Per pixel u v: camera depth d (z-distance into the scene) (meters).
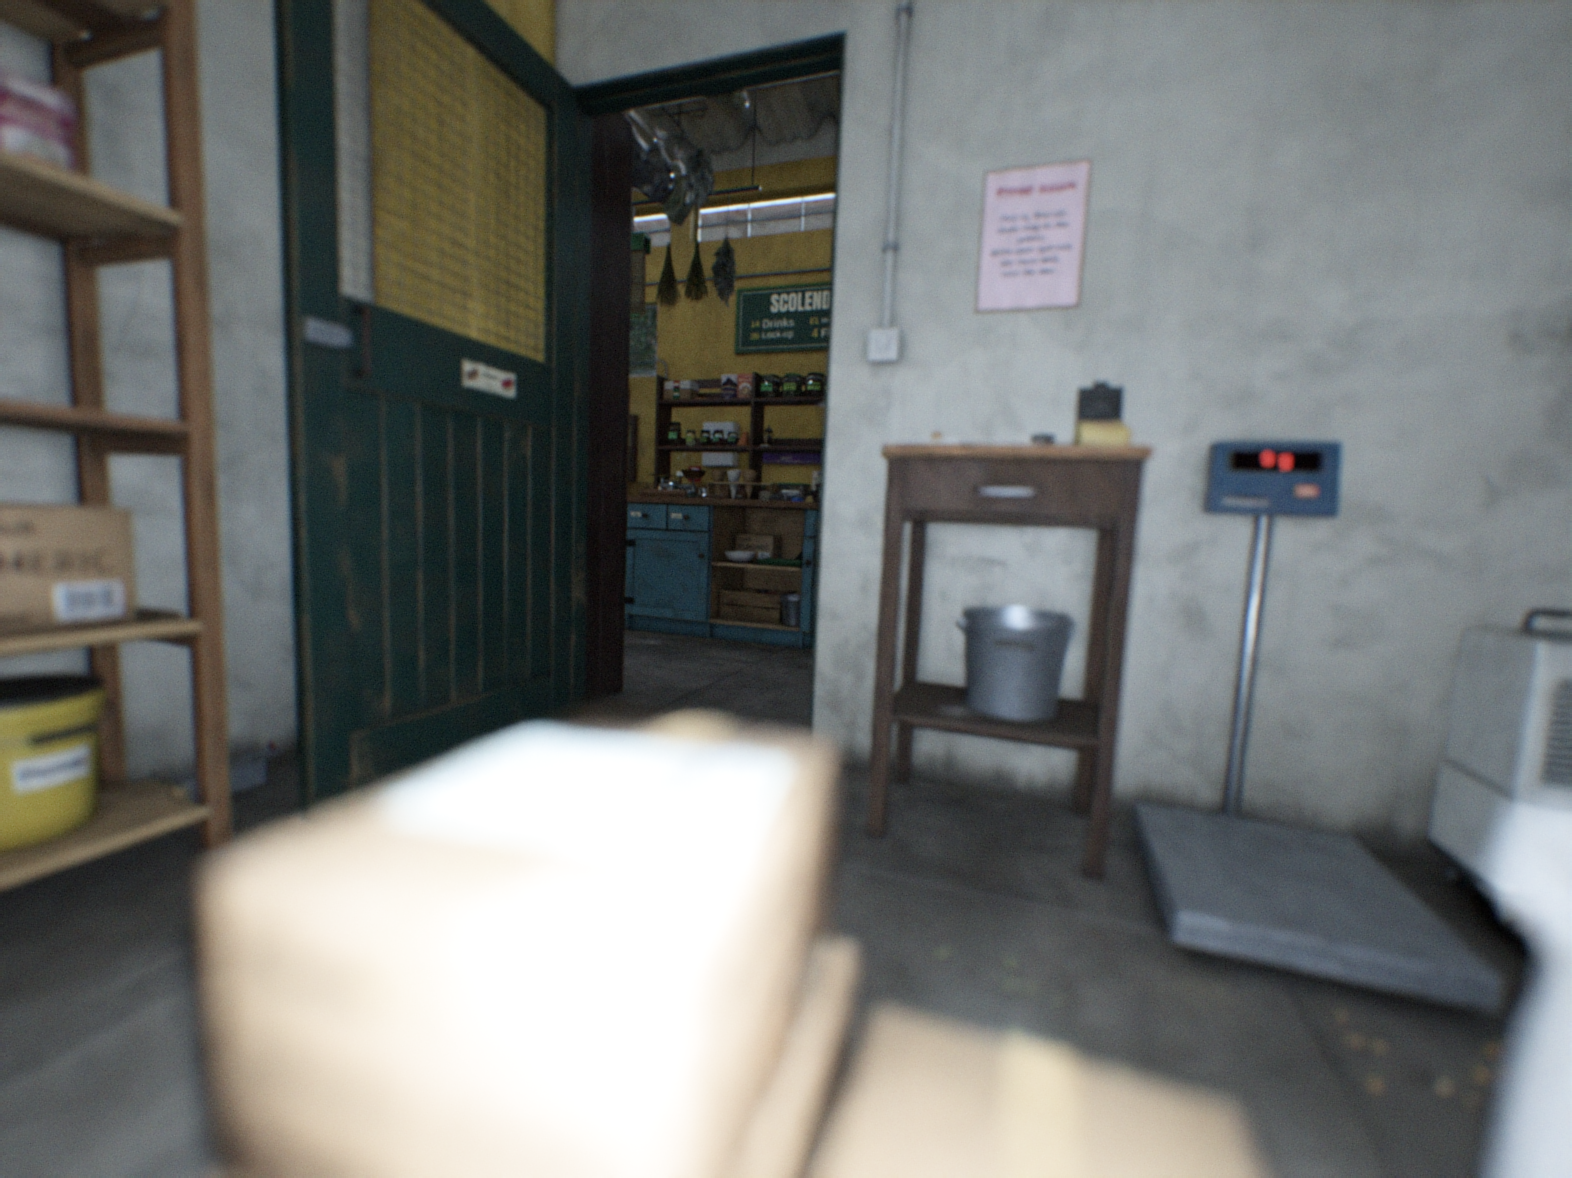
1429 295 1.507
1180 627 1.726
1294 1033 1.026
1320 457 1.517
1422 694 1.571
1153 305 1.687
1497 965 1.216
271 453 1.844
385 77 2.003
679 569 4.148
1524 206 1.442
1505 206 1.452
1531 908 0.384
